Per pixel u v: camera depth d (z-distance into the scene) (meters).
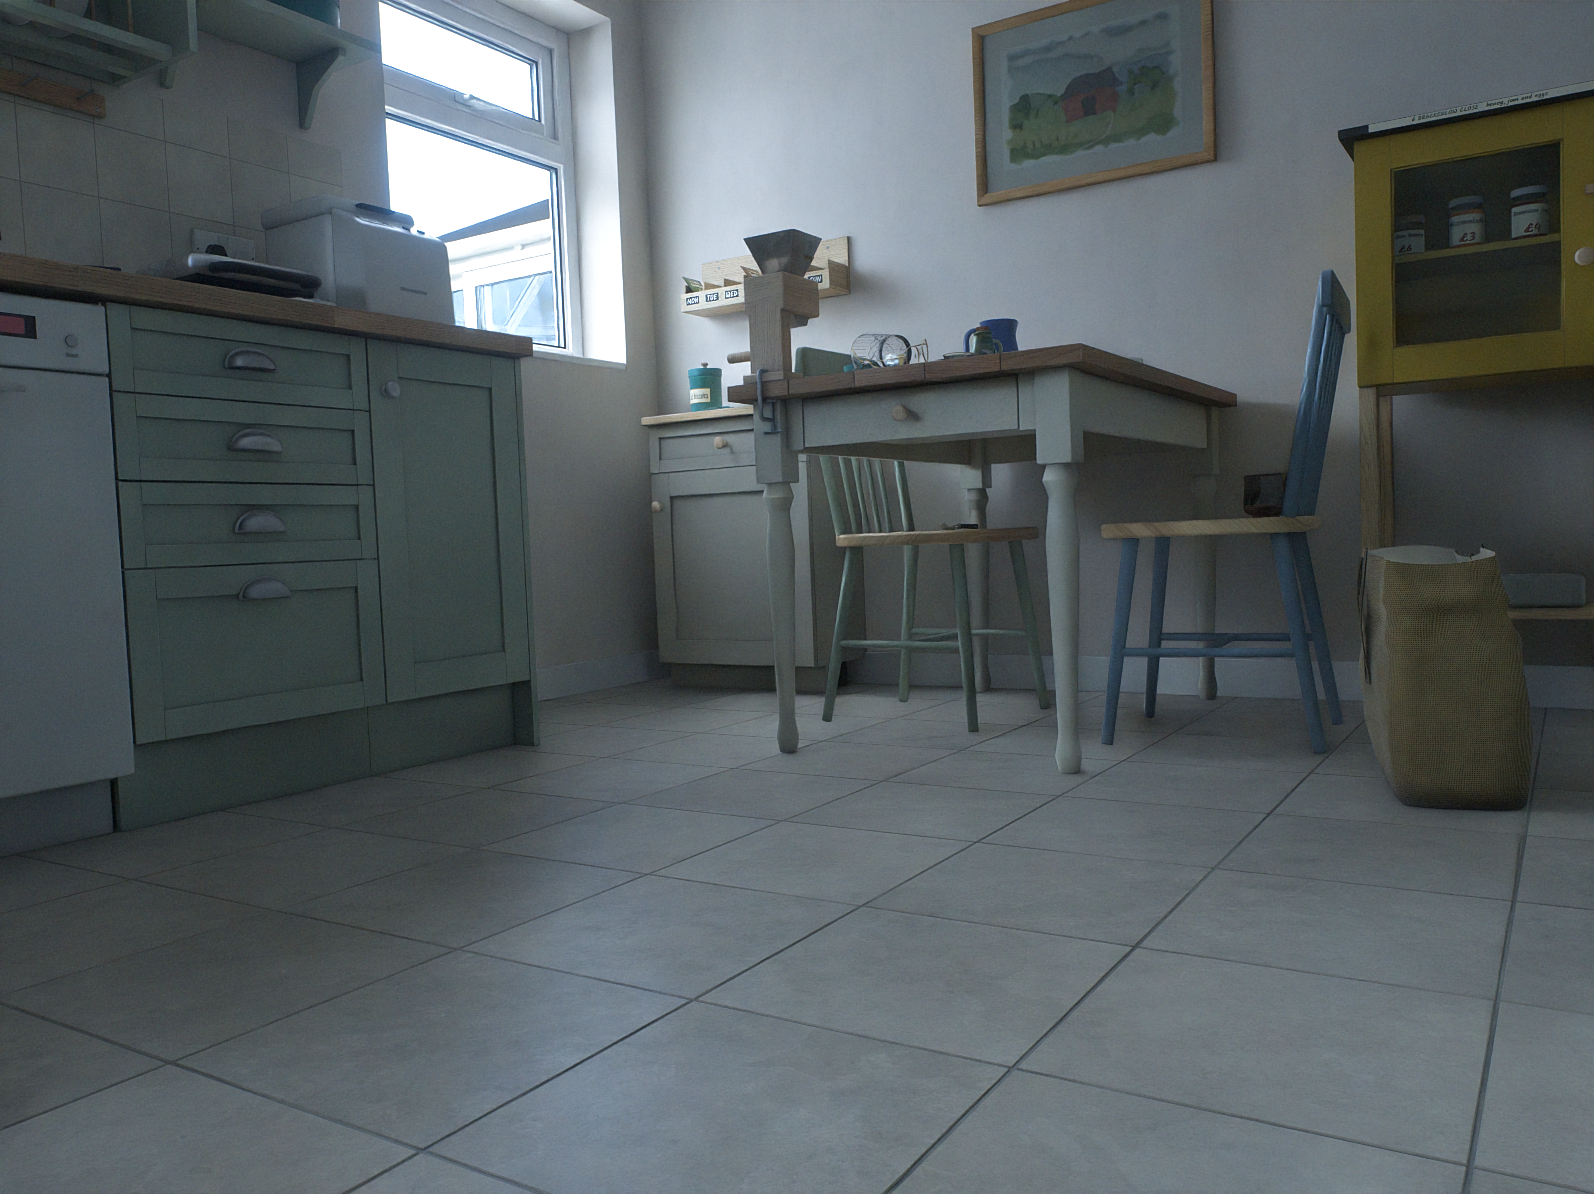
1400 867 1.545
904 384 2.321
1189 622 3.155
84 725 1.915
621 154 3.897
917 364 2.261
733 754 2.549
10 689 1.825
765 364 2.460
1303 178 2.941
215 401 2.113
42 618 1.863
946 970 1.246
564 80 3.937
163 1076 1.064
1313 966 1.217
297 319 2.203
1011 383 2.228
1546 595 2.546
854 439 2.412
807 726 2.885
